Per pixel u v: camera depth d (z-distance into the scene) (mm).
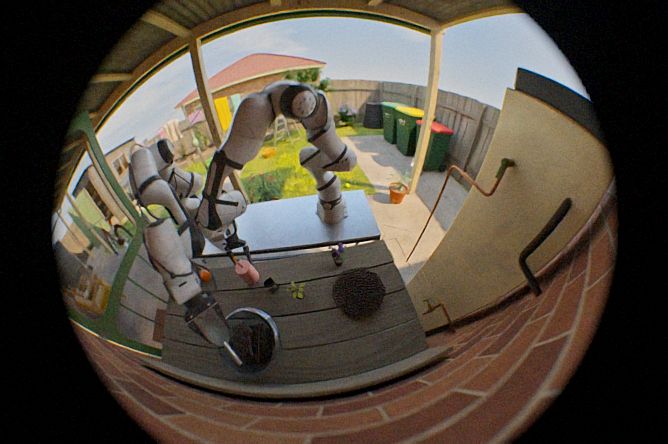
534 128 202
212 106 1023
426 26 689
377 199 2293
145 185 250
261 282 666
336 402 246
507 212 400
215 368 379
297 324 545
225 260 1687
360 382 303
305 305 598
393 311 562
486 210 505
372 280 639
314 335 516
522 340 119
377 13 644
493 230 479
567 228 152
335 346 487
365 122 4676
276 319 556
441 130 2134
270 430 110
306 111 352
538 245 243
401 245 1744
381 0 480
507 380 65
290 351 472
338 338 507
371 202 2253
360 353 464
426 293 1044
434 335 944
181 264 254
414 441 55
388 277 663
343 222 878
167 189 319
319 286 653
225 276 679
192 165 4100
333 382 360
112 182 419
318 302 606
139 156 237
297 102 321
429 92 1284
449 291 789
